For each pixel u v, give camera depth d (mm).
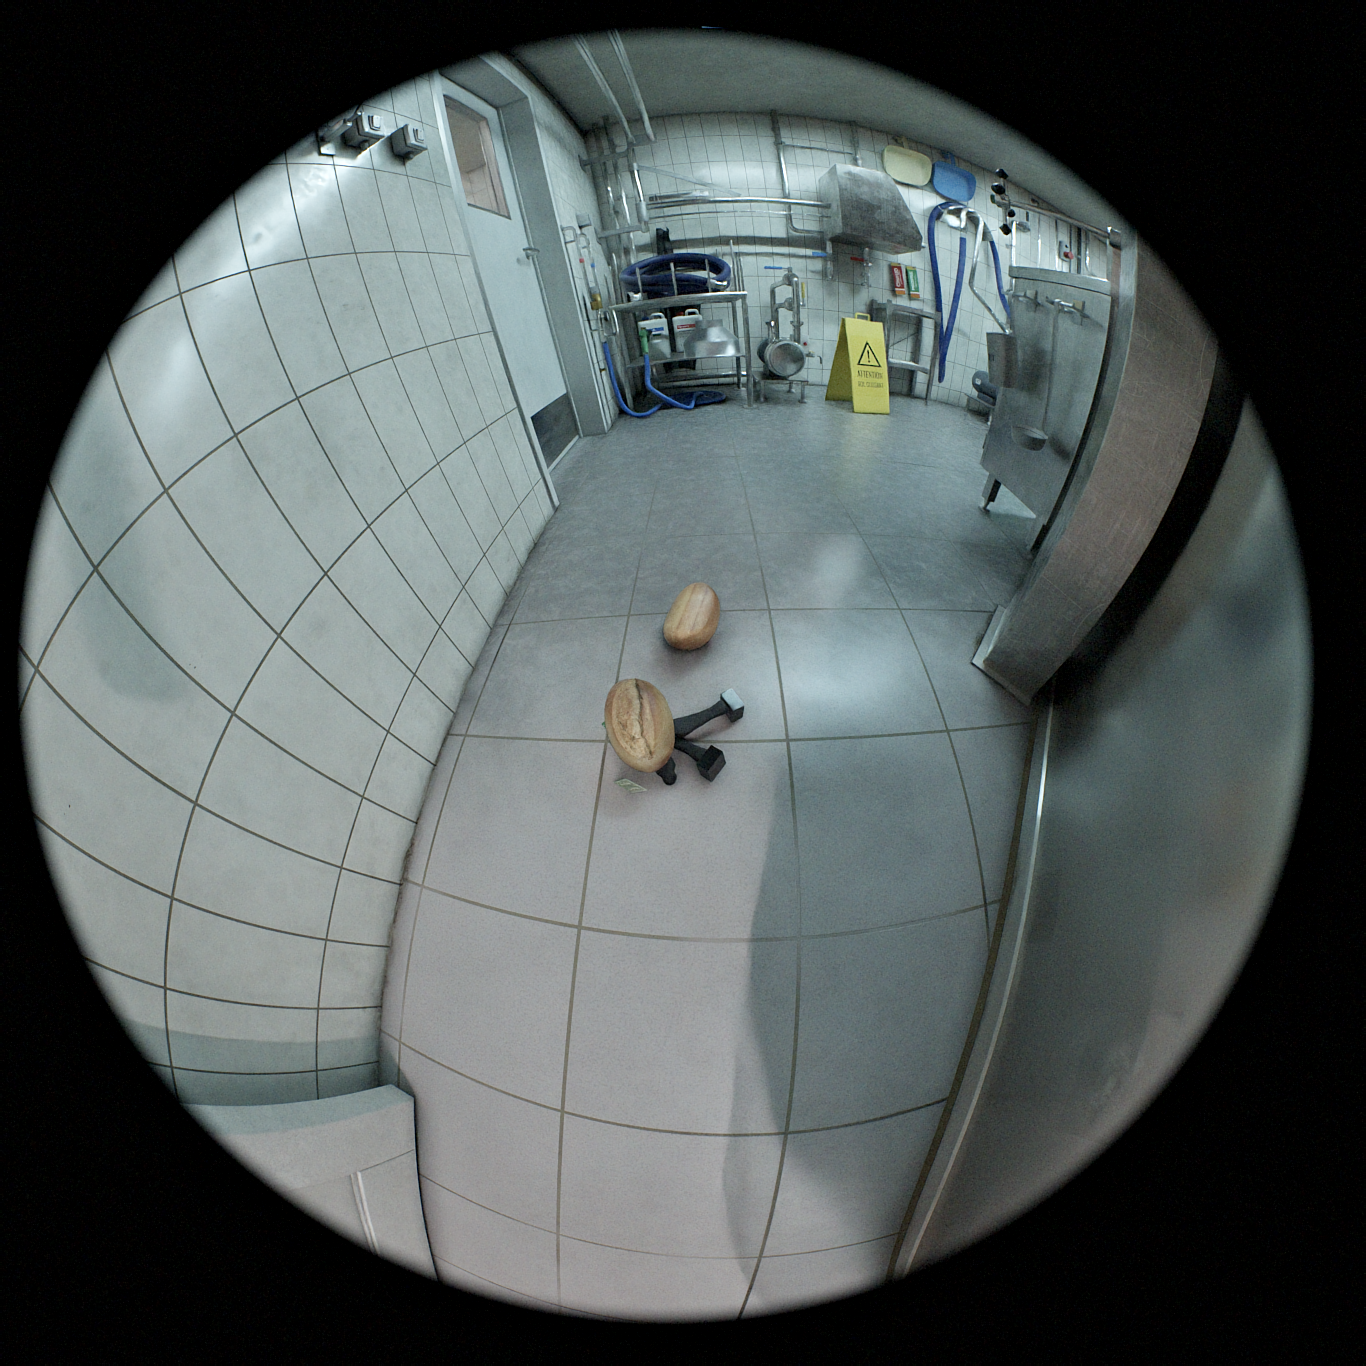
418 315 398
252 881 212
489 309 599
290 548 306
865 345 1362
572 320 1191
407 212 209
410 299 359
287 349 188
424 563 587
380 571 481
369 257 217
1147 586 210
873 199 664
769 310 1752
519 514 930
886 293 1419
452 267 414
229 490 193
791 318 1775
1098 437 205
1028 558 736
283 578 302
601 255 1322
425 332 436
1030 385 477
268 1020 135
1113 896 142
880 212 730
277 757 292
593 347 1404
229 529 207
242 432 182
